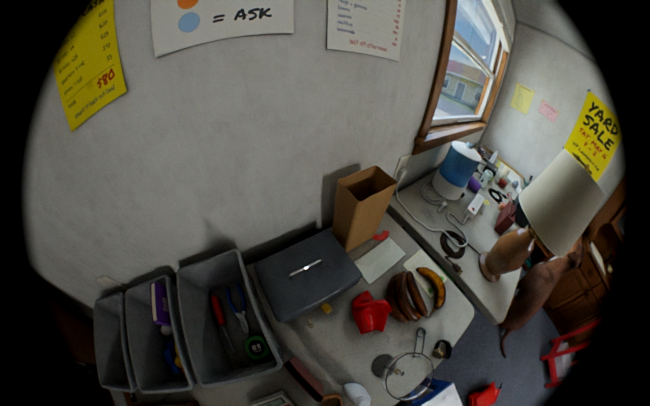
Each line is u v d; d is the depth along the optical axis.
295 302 0.356
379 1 0.192
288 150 0.352
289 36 0.198
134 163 0.174
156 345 0.210
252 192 0.369
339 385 0.257
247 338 0.314
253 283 0.434
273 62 0.218
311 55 0.238
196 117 0.208
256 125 0.279
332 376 0.276
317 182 0.465
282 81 0.249
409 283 0.414
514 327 0.529
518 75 0.689
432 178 0.823
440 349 0.275
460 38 0.387
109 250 0.191
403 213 0.671
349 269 0.422
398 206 0.699
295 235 0.578
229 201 0.348
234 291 0.427
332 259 0.442
